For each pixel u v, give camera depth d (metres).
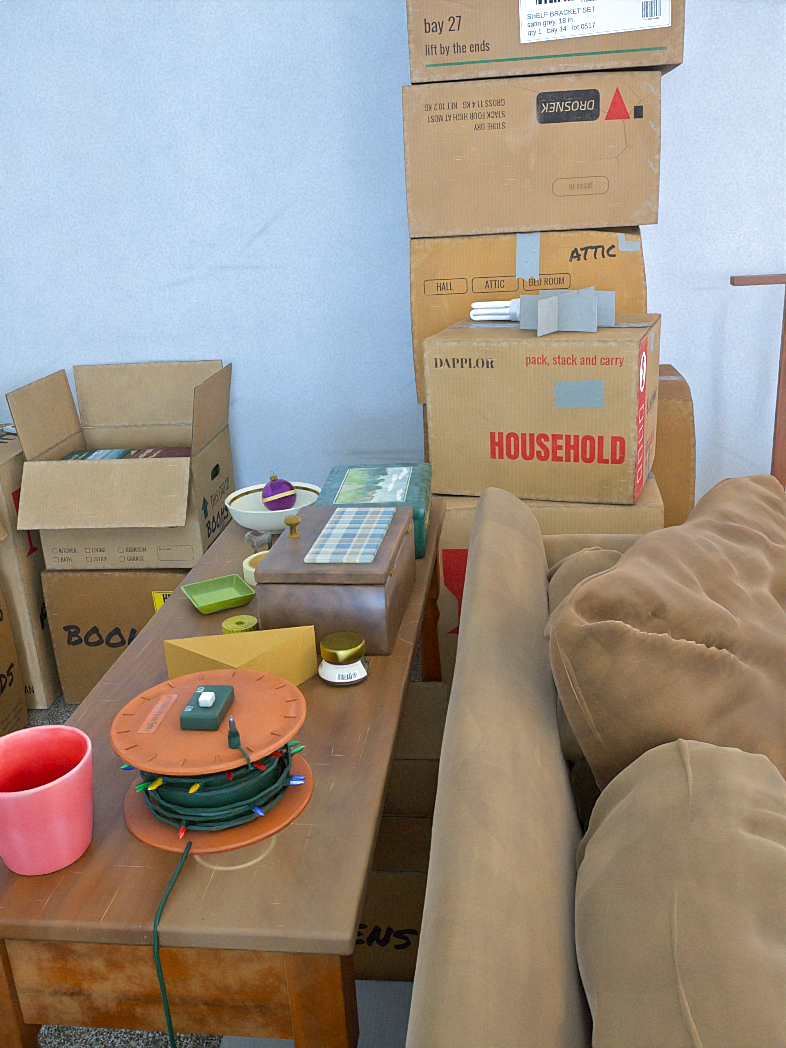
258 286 2.661
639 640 0.948
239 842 0.853
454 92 1.996
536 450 1.825
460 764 0.825
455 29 1.950
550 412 1.790
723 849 0.706
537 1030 0.591
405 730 1.822
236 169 2.562
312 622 1.186
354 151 2.510
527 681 1.013
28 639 2.569
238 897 0.794
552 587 1.351
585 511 1.821
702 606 1.040
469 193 2.057
